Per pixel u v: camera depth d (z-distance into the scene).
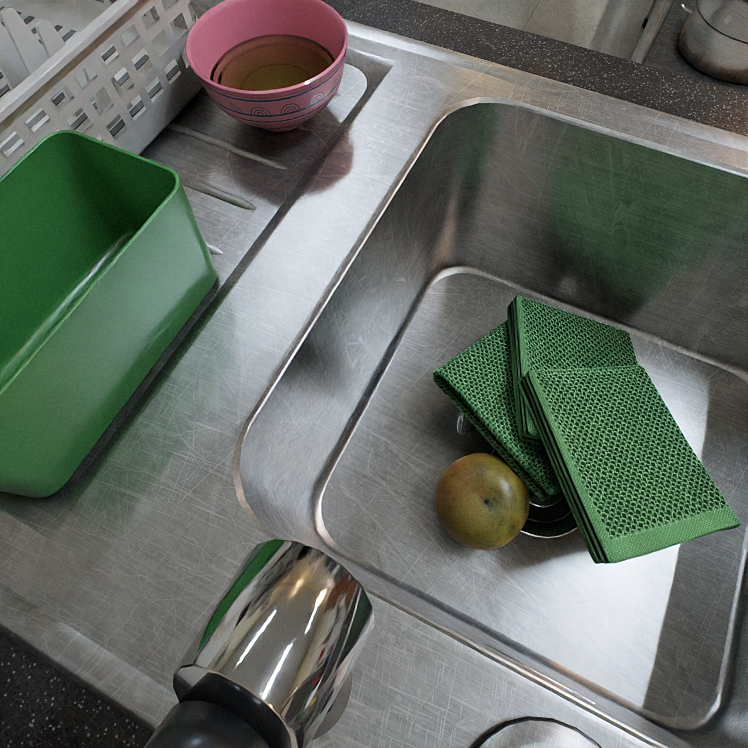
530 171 0.439
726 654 0.409
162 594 0.249
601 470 0.381
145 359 0.292
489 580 0.436
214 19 0.367
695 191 0.388
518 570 0.439
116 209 0.325
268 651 0.104
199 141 0.391
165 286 0.280
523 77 0.405
